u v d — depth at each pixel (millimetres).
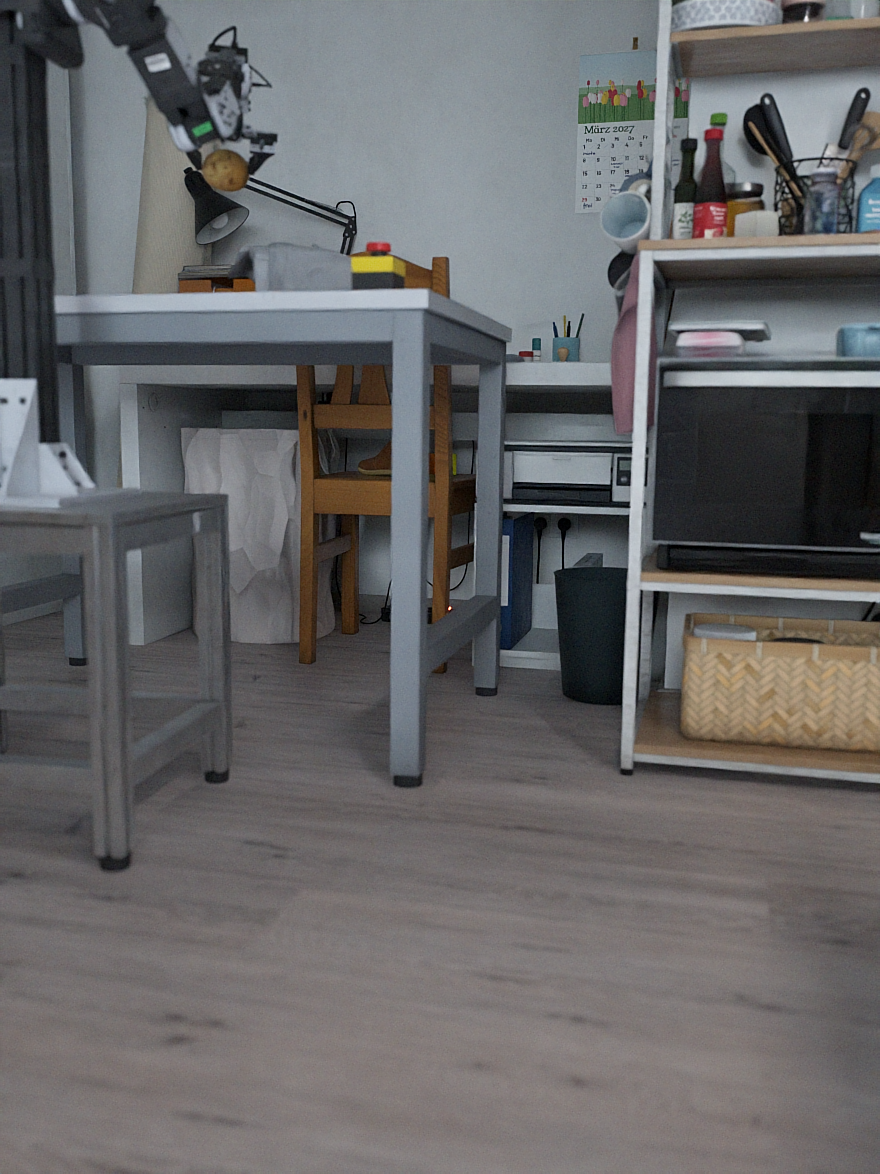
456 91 3137
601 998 1136
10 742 2007
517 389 2866
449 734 2095
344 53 3204
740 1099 968
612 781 1830
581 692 2338
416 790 1772
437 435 2531
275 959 1209
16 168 1506
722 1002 1131
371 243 1712
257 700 2332
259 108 3292
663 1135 917
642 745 1846
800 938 1275
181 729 1611
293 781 1809
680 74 2022
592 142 3050
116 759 1409
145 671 2588
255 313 1733
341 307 1687
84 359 2514
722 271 1962
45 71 1528
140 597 2869
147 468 2859
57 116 3219
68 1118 930
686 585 1792
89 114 3434
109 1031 1063
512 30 3074
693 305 2126
